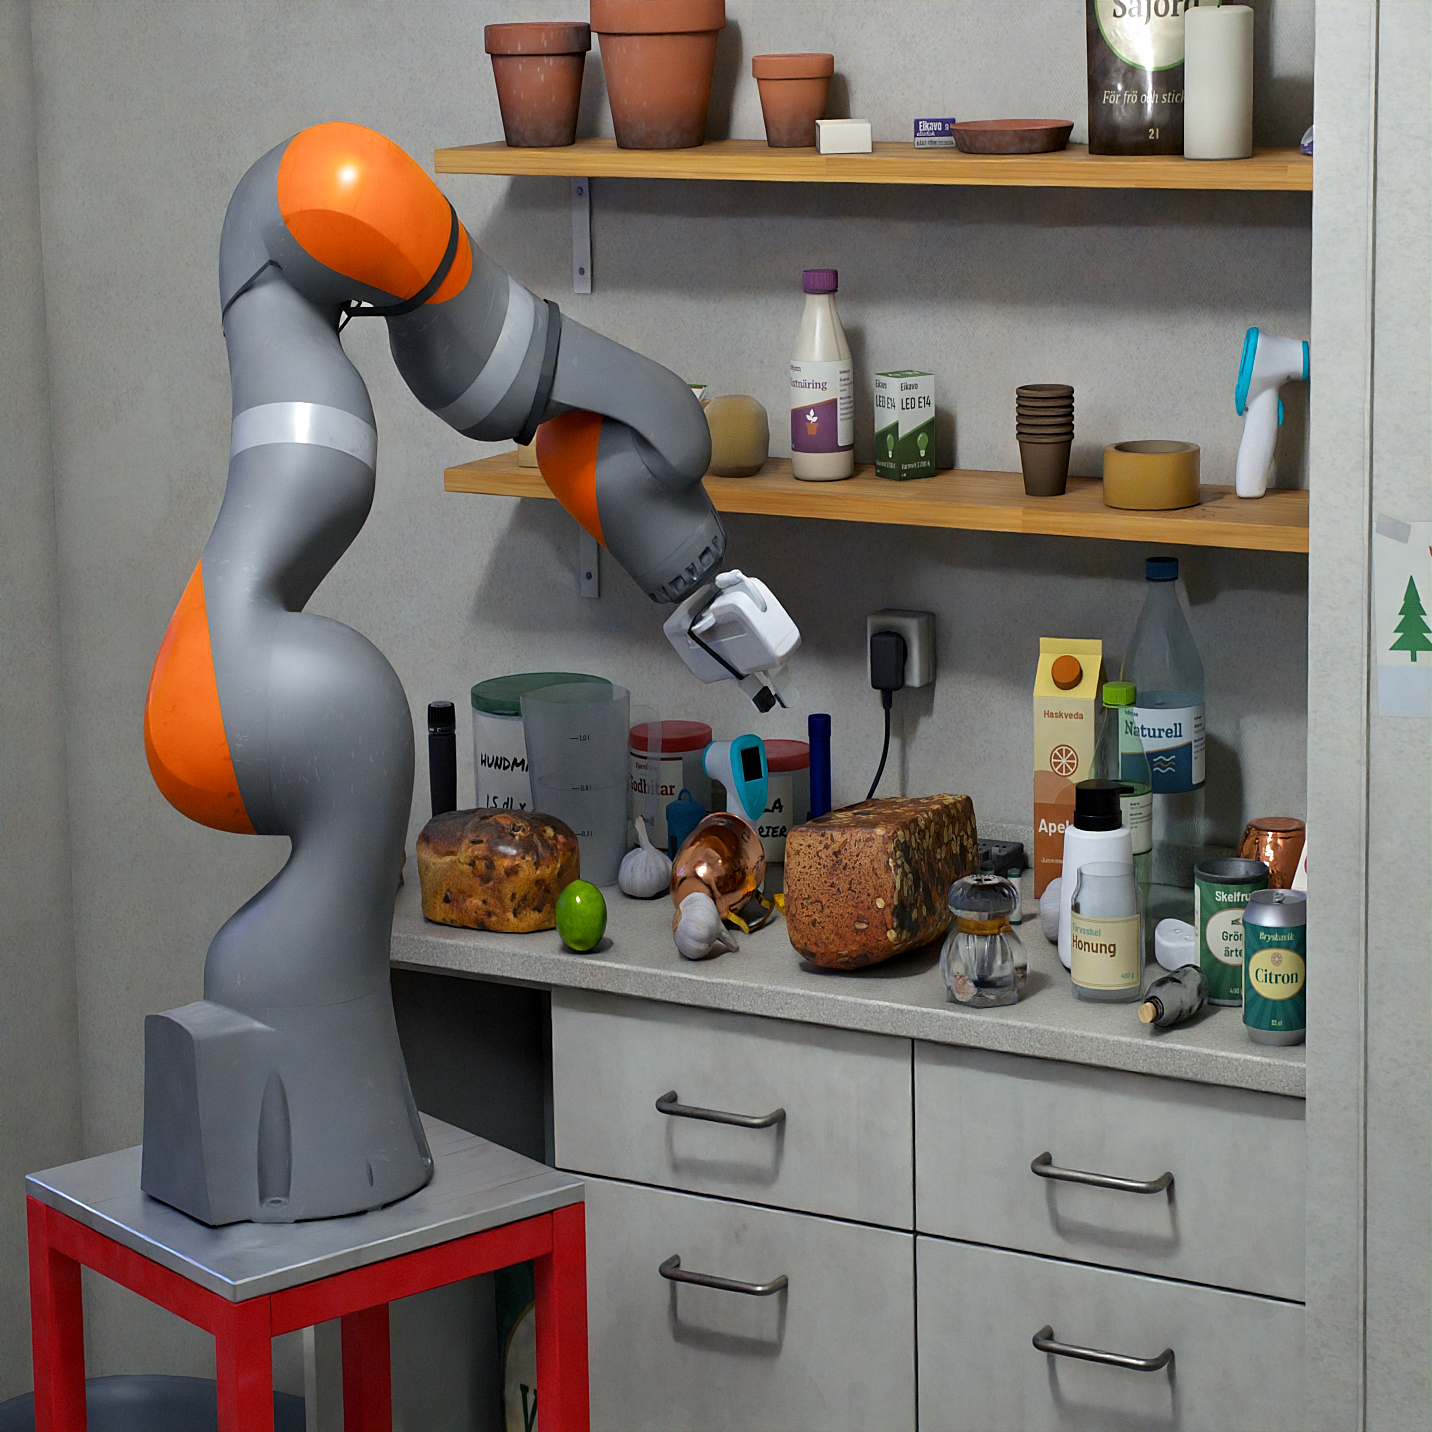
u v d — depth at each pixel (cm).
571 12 439.6
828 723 419.1
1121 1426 371.4
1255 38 398.2
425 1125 369.2
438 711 428.4
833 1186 384.0
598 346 372.7
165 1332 500.1
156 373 477.8
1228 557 408.1
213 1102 342.7
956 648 426.3
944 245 419.7
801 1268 387.4
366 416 353.2
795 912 384.0
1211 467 407.6
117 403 481.7
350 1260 336.9
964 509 399.0
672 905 412.7
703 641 389.6
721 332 435.7
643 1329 398.4
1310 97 396.1
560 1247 351.4
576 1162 399.7
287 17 459.8
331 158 352.8
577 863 406.6
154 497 480.9
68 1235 353.4
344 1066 345.9
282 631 343.7
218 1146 343.0
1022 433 402.2
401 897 418.8
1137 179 383.8
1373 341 333.7
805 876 383.2
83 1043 500.0
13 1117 490.1
